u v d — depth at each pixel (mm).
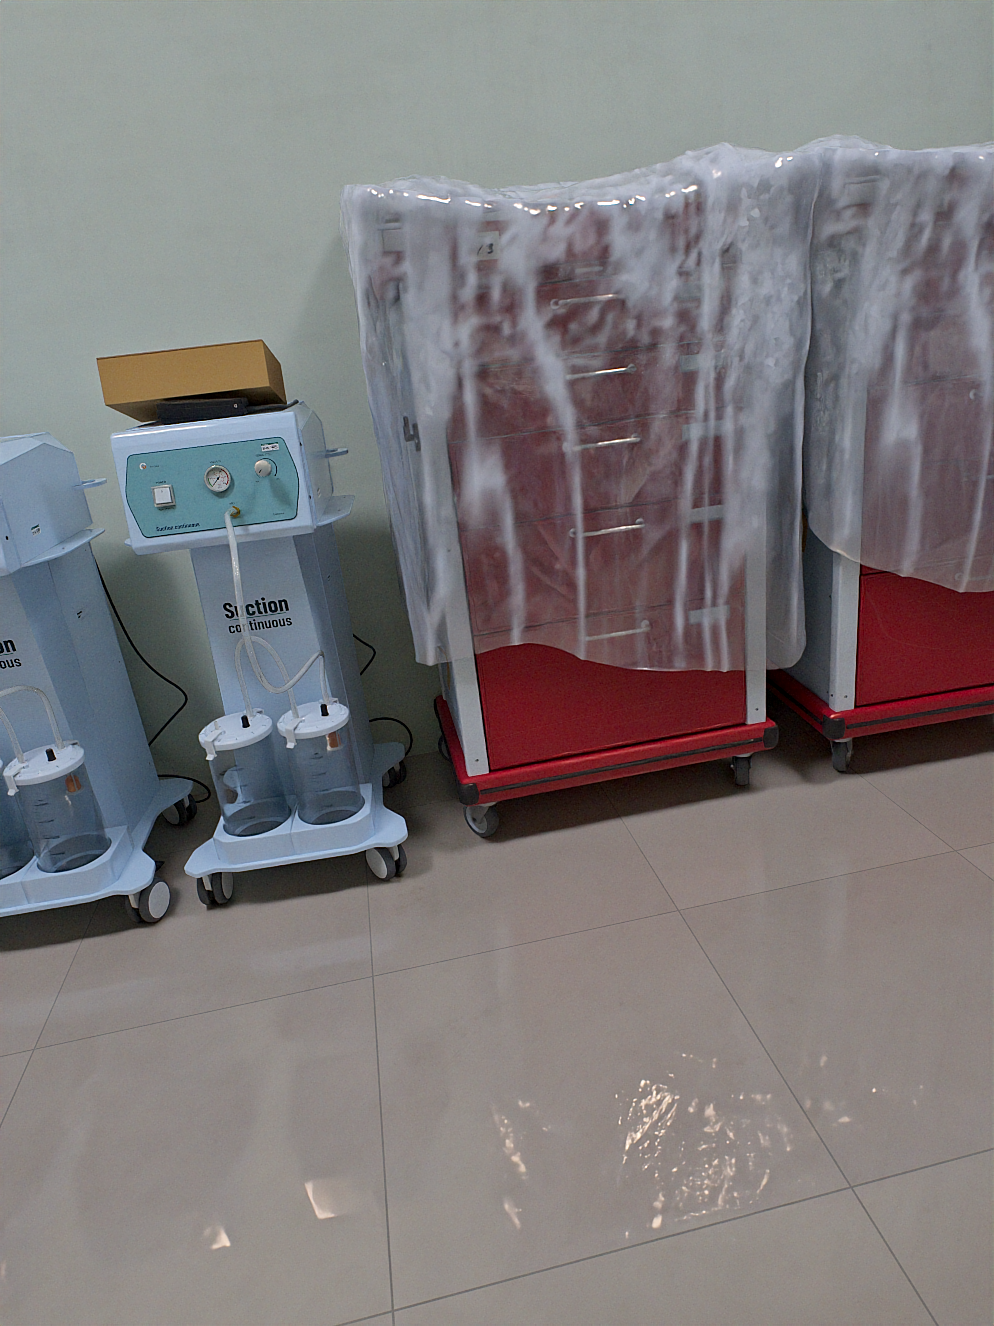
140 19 1761
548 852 1894
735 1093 1254
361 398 2084
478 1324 996
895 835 1812
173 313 1948
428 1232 1107
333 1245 1104
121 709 1975
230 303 1963
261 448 1518
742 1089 1259
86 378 1959
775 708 2454
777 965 1490
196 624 2190
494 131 1947
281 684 1811
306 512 1546
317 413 2076
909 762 2088
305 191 1917
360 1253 1091
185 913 1827
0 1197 1225
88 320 1922
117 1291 1079
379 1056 1395
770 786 2054
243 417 1521
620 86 1965
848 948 1510
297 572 1723
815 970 1469
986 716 2268
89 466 2021
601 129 1987
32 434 1794
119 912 1857
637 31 1934
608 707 1861
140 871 1785
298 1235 1122
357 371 2062
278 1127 1286
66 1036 1517
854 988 1420
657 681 1863
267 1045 1444
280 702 1826
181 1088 1377
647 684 1861
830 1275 1005
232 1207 1170
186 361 1555
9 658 1692
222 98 1831
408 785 2259
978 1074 1239
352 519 2176
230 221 1909
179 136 1840
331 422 2089
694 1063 1313
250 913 1802
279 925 1752
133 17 1758
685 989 1460
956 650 1948
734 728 1936
